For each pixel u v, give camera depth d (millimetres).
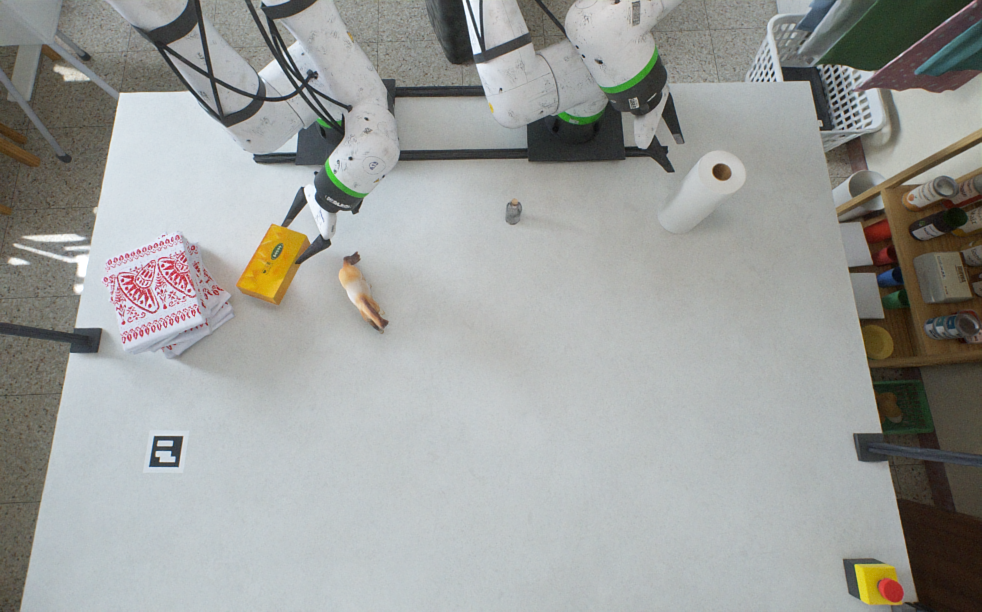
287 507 984
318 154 1149
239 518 979
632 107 761
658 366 1050
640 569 953
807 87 1218
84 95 2074
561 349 1060
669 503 982
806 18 1500
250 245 1122
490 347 1061
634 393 1036
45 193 1964
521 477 996
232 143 1186
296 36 777
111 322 1079
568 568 954
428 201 1146
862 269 1777
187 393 1040
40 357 1801
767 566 954
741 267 1103
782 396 1033
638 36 665
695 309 1080
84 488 994
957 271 1351
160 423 1025
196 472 1001
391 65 2104
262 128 901
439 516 978
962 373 1556
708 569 953
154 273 1001
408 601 941
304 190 995
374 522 976
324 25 763
